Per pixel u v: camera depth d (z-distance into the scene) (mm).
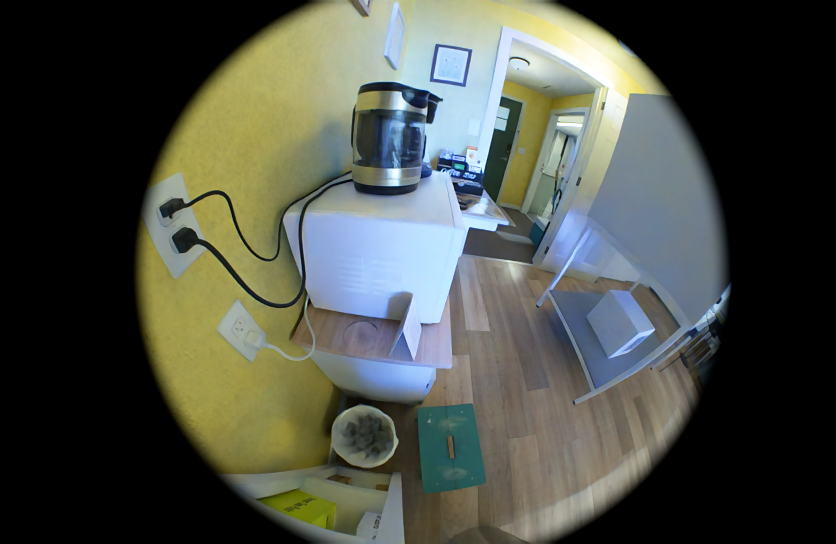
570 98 1677
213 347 159
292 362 390
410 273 362
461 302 1455
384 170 327
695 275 298
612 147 1009
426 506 442
